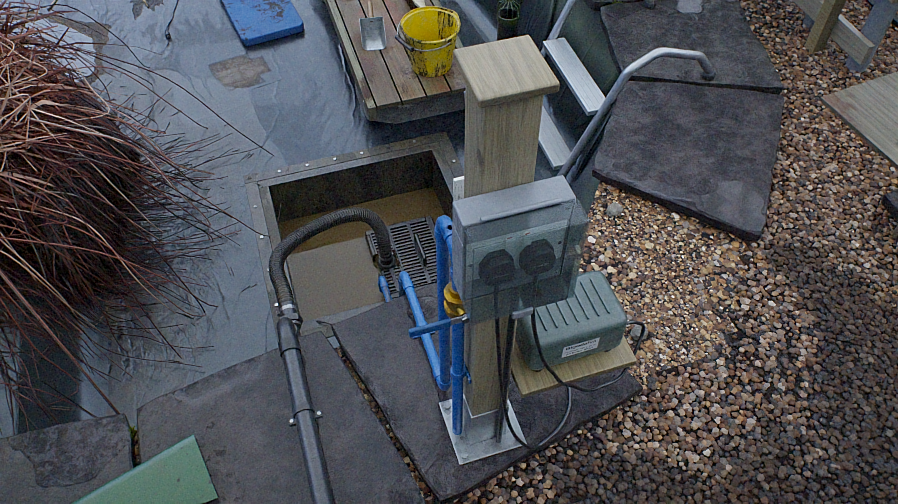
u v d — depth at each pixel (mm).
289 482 1553
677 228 2038
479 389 1422
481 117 904
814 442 1652
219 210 2671
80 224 2358
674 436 1659
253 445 1602
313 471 1512
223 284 2470
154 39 3289
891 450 1640
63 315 2225
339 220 2459
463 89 2846
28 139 2147
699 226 2043
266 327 2368
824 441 1652
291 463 1578
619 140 2193
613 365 1412
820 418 1689
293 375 1647
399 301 1832
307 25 3357
